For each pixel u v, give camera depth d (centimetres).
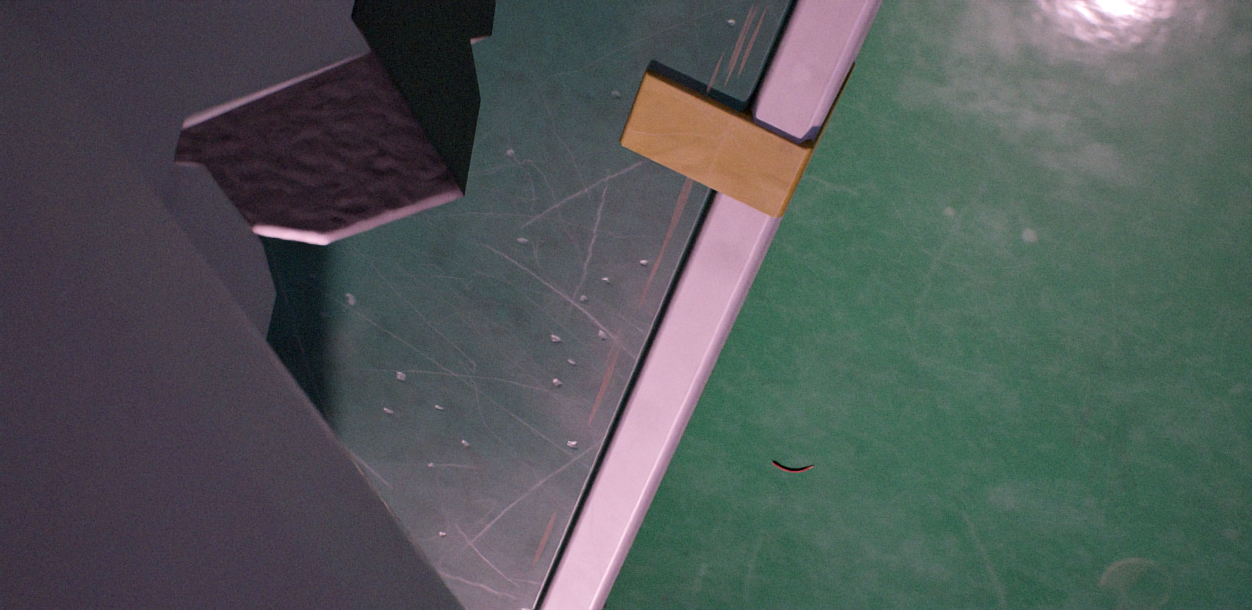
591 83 38.7
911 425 158.6
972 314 149.7
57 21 6.5
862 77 140.2
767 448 165.6
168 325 5.1
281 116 9.2
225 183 9.4
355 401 46.8
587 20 37.8
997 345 150.7
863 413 159.6
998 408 154.5
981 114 138.7
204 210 7.0
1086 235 141.9
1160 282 142.3
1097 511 157.5
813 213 149.0
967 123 139.6
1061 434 154.0
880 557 168.9
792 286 154.0
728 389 162.9
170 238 5.3
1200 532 155.3
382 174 9.3
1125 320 145.3
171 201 6.8
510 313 43.3
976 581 166.8
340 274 44.3
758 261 40.3
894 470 162.2
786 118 37.6
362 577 5.6
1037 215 142.3
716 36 37.1
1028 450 156.1
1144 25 130.4
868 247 149.2
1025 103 137.0
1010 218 143.3
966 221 144.7
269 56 7.9
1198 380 146.4
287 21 8.1
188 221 6.9
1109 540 159.0
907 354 154.3
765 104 37.6
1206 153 134.6
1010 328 149.3
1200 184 136.3
